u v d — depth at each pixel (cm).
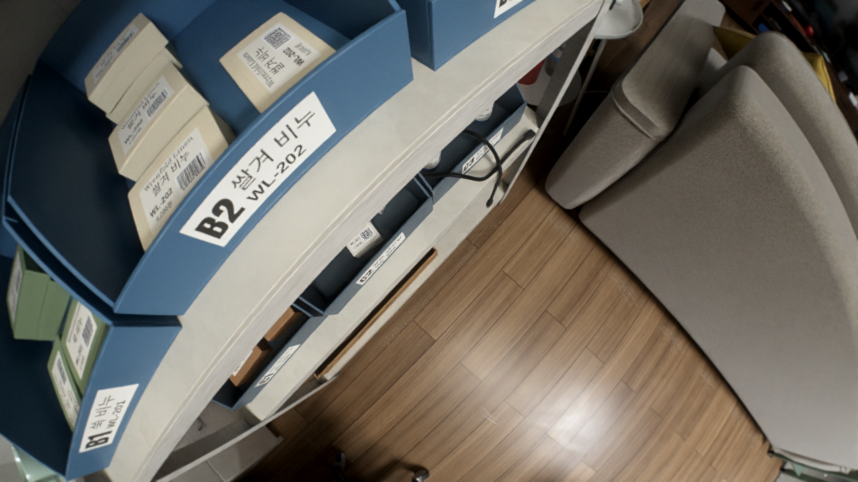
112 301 10.5
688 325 74.1
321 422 84.6
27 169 6.8
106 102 15.6
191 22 22.8
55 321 14.5
